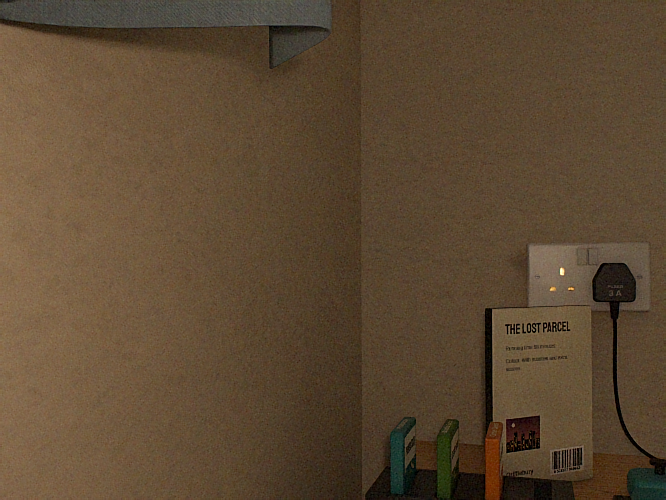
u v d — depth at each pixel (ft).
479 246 3.094
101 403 1.307
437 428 3.133
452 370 3.118
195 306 1.670
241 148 1.938
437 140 3.156
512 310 2.364
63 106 1.209
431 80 3.169
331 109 2.794
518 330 2.373
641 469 2.103
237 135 1.913
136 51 1.432
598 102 2.963
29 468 1.121
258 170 2.055
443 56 3.155
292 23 1.001
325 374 2.686
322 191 2.668
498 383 2.333
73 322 1.230
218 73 1.801
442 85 3.154
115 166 1.357
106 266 1.326
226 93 1.847
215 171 1.780
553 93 3.016
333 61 2.827
